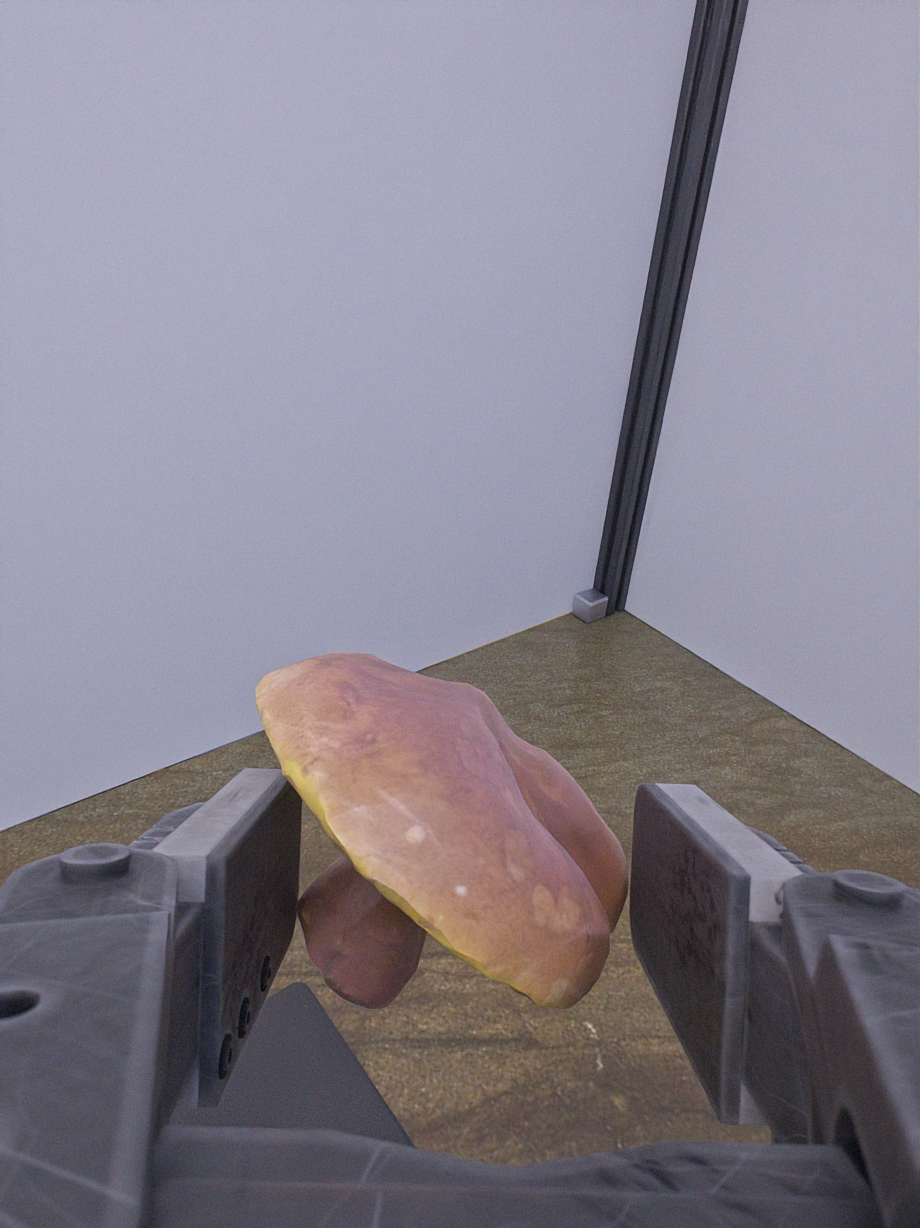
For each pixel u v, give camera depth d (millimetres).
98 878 60
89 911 55
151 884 60
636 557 603
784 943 63
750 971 70
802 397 465
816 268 438
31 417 328
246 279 355
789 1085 62
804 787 474
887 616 460
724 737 507
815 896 64
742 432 502
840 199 419
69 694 396
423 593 513
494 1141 302
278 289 366
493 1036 335
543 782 107
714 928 75
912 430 422
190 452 376
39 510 347
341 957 98
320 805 81
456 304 428
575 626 604
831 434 457
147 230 323
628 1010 349
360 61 342
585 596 607
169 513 384
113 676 406
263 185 341
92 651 393
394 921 101
